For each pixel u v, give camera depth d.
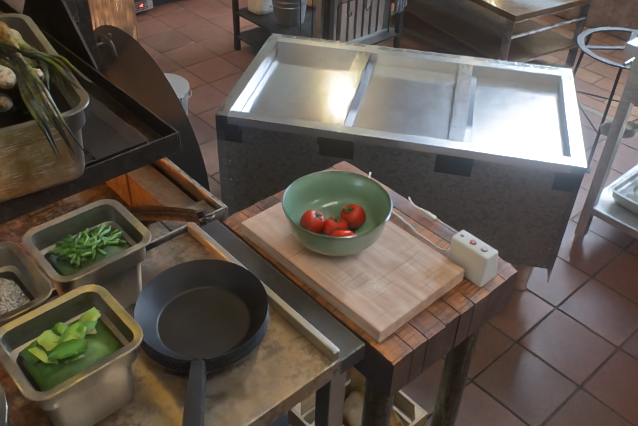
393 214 1.447
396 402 1.730
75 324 0.959
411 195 2.354
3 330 0.956
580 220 2.698
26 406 1.030
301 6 3.747
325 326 1.182
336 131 2.175
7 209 1.145
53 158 1.124
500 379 2.211
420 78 2.593
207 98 3.638
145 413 1.026
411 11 4.257
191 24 4.415
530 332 2.375
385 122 2.326
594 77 3.954
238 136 2.365
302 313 1.205
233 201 2.559
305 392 1.089
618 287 2.566
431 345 1.200
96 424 1.009
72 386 0.887
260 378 1.083
